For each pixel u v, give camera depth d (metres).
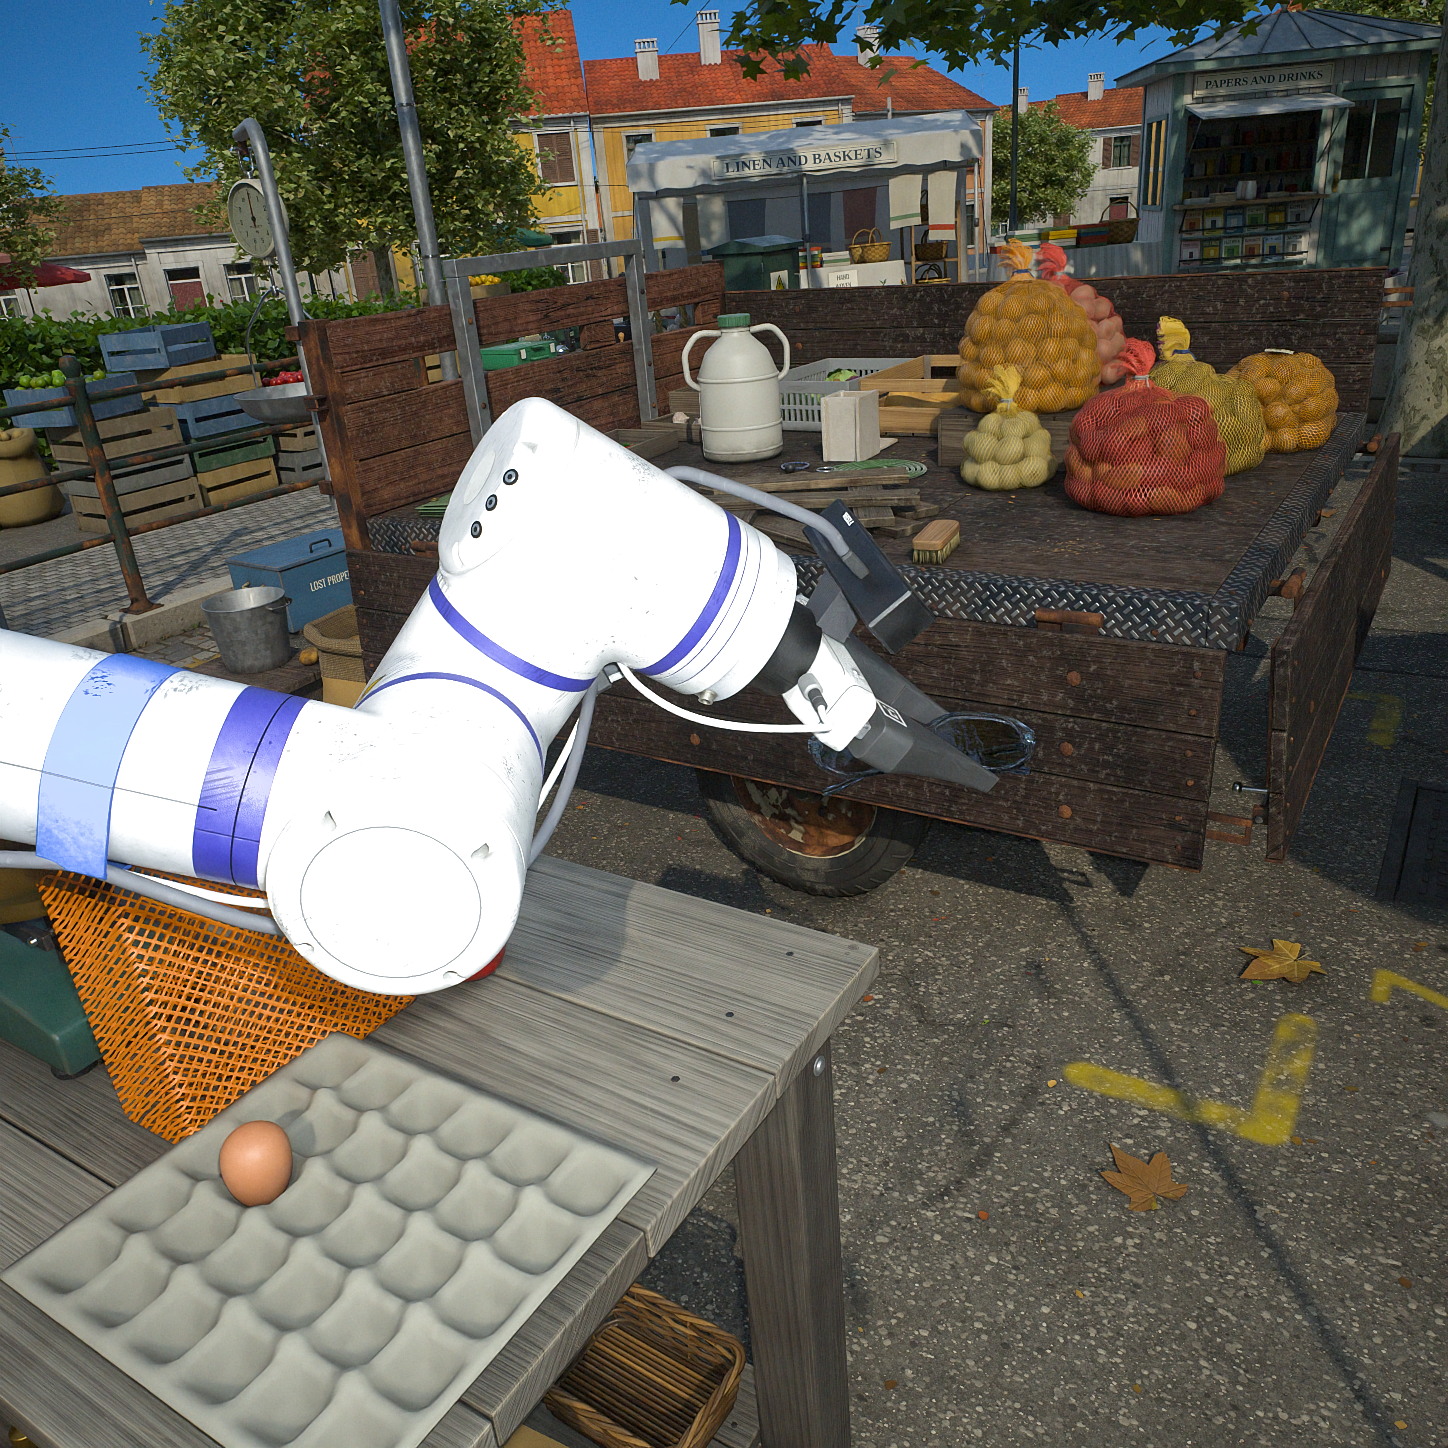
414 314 2.749
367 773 0.461
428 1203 0.754
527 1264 0.704
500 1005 0.946
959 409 2.772
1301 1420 1.452
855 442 2.868
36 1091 0.891
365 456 2.694
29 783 0.462
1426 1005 2.135
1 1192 0.797
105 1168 0.811
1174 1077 2.016
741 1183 1.031
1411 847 2.627
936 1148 1.909
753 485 2.493
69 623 4.612
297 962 0.848
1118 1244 1.711
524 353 5.698
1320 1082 1.978
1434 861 2.568
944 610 2.016
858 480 2.481
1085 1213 1.766
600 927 1.038
